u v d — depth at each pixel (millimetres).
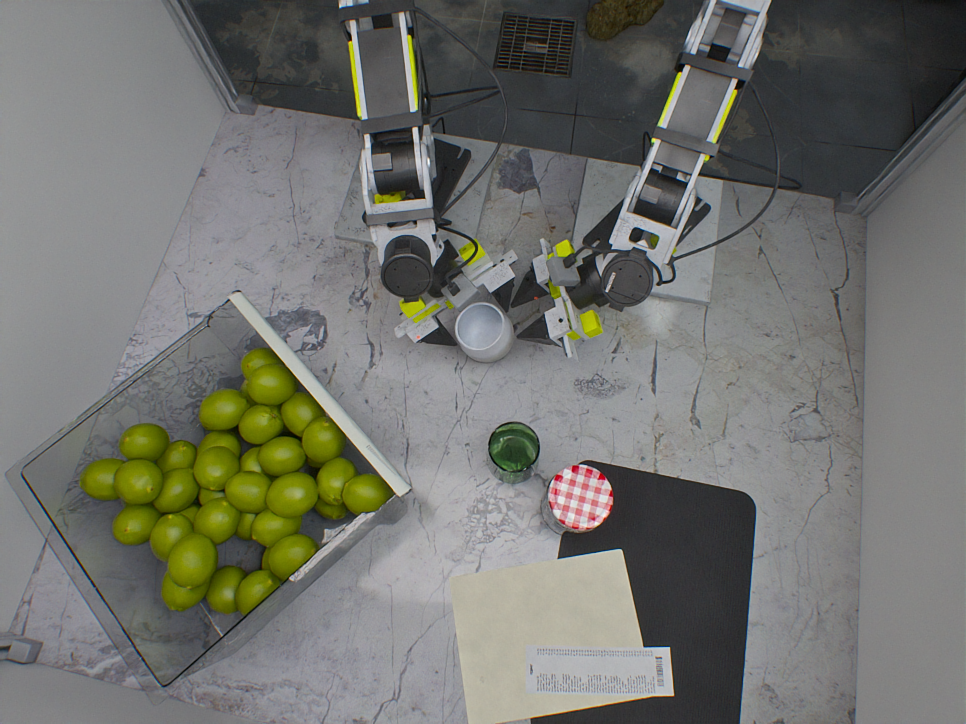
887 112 2242
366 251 1107
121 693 852
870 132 2215
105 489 869
